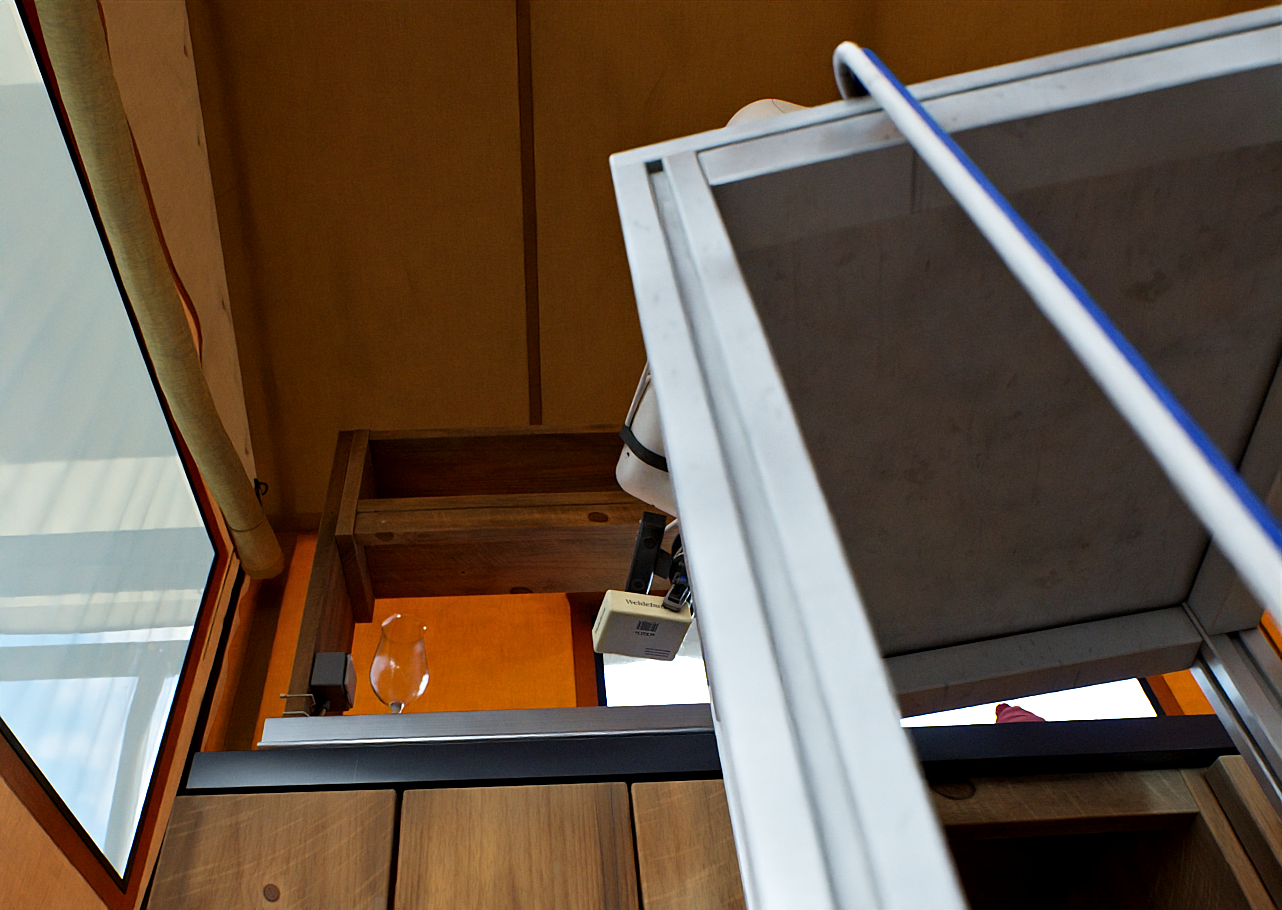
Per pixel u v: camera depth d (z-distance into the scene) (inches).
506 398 79.02
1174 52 15.40
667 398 11.93
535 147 69.88
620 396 79.35
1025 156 15.64
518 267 73.95
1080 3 66.55
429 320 75.86
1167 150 15.59
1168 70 15.01
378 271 74.00
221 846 29.81
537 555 69.10
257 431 79.90
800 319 19.54
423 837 30.05
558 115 68.98
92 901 48.96
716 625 9.34
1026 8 66.81
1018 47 68.02
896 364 20.44
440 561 69.12
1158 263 18.73
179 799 30.96
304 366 77.42
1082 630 26.98
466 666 71.34
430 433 71.13
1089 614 27.04
